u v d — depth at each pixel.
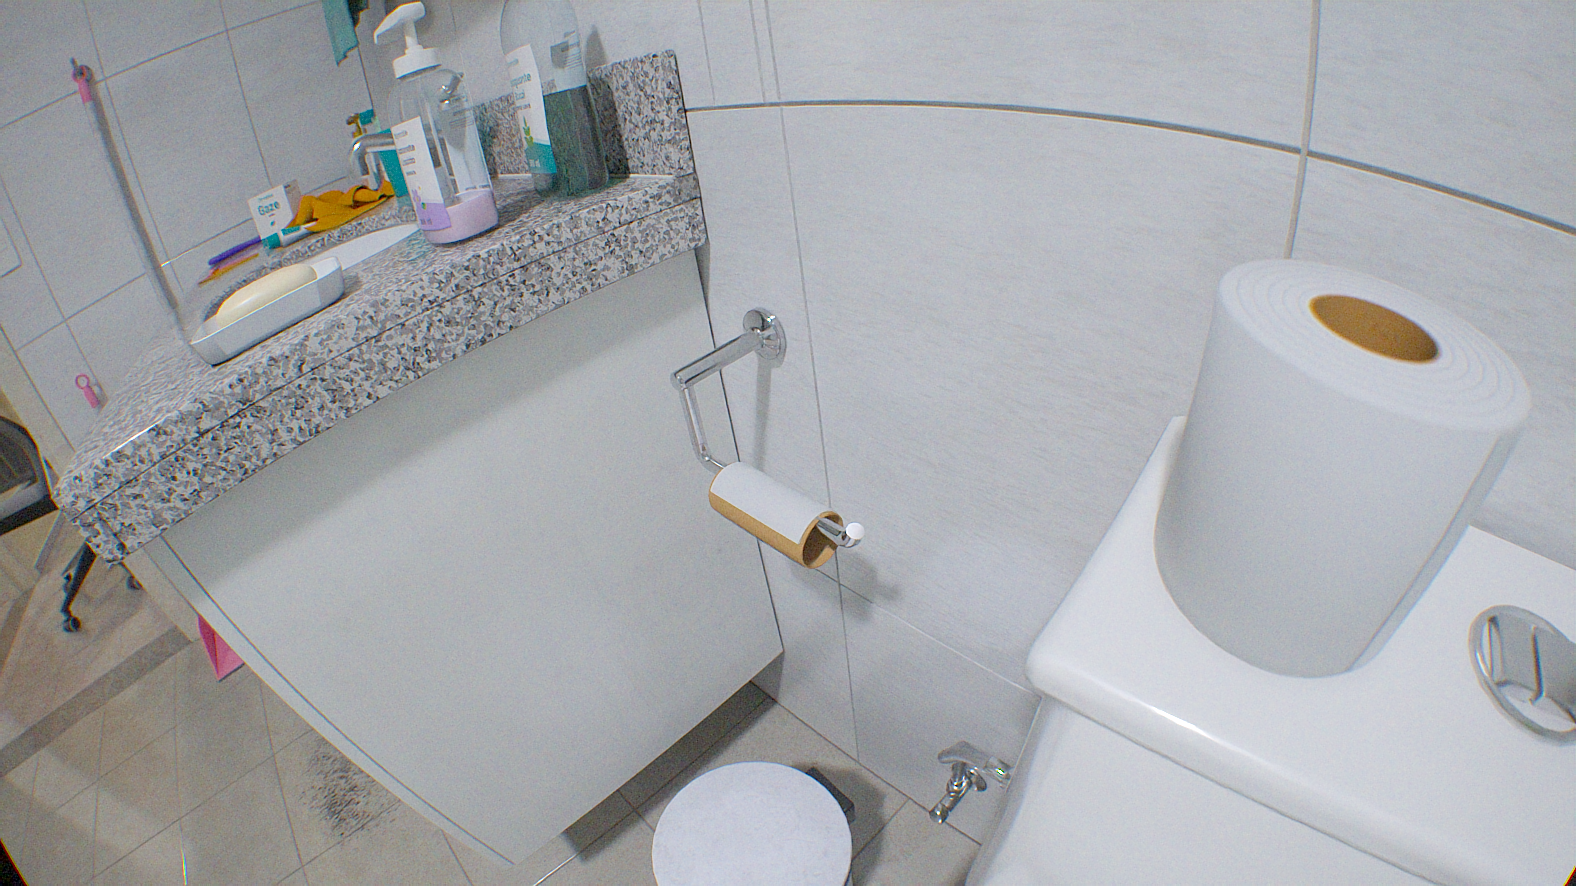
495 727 0.497
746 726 0.944
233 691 0.995
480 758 0.492
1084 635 0.176
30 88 0.537
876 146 0.334
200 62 0.808
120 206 0.760
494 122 0.634
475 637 0.458
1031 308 0.318
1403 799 0.099
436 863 0.728
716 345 0.560
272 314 0.299
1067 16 0.221
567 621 0.528
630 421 0.515
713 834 0.552
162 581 1.029
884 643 0.614
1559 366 0.125
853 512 0.535
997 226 0.307
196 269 0.965
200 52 0.798
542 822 0.577
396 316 0.328
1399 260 0.167
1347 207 0.176
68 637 1.094
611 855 0.759
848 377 0.454
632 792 0.852
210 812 0.732
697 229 0.476
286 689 0.337
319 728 0.362
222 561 0.287
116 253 0.803
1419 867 0.088
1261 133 0.189
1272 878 0.138
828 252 0.405
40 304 0.688
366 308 0.312
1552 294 0.120
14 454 0.907
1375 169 0.161
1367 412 0.101
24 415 0.699
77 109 0.634
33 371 0.703
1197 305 0.248
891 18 0.282
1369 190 0.166
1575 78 0.085
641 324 0.492
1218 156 0.208
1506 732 0.097
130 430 0.229
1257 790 0.126
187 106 0.824
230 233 1.004
